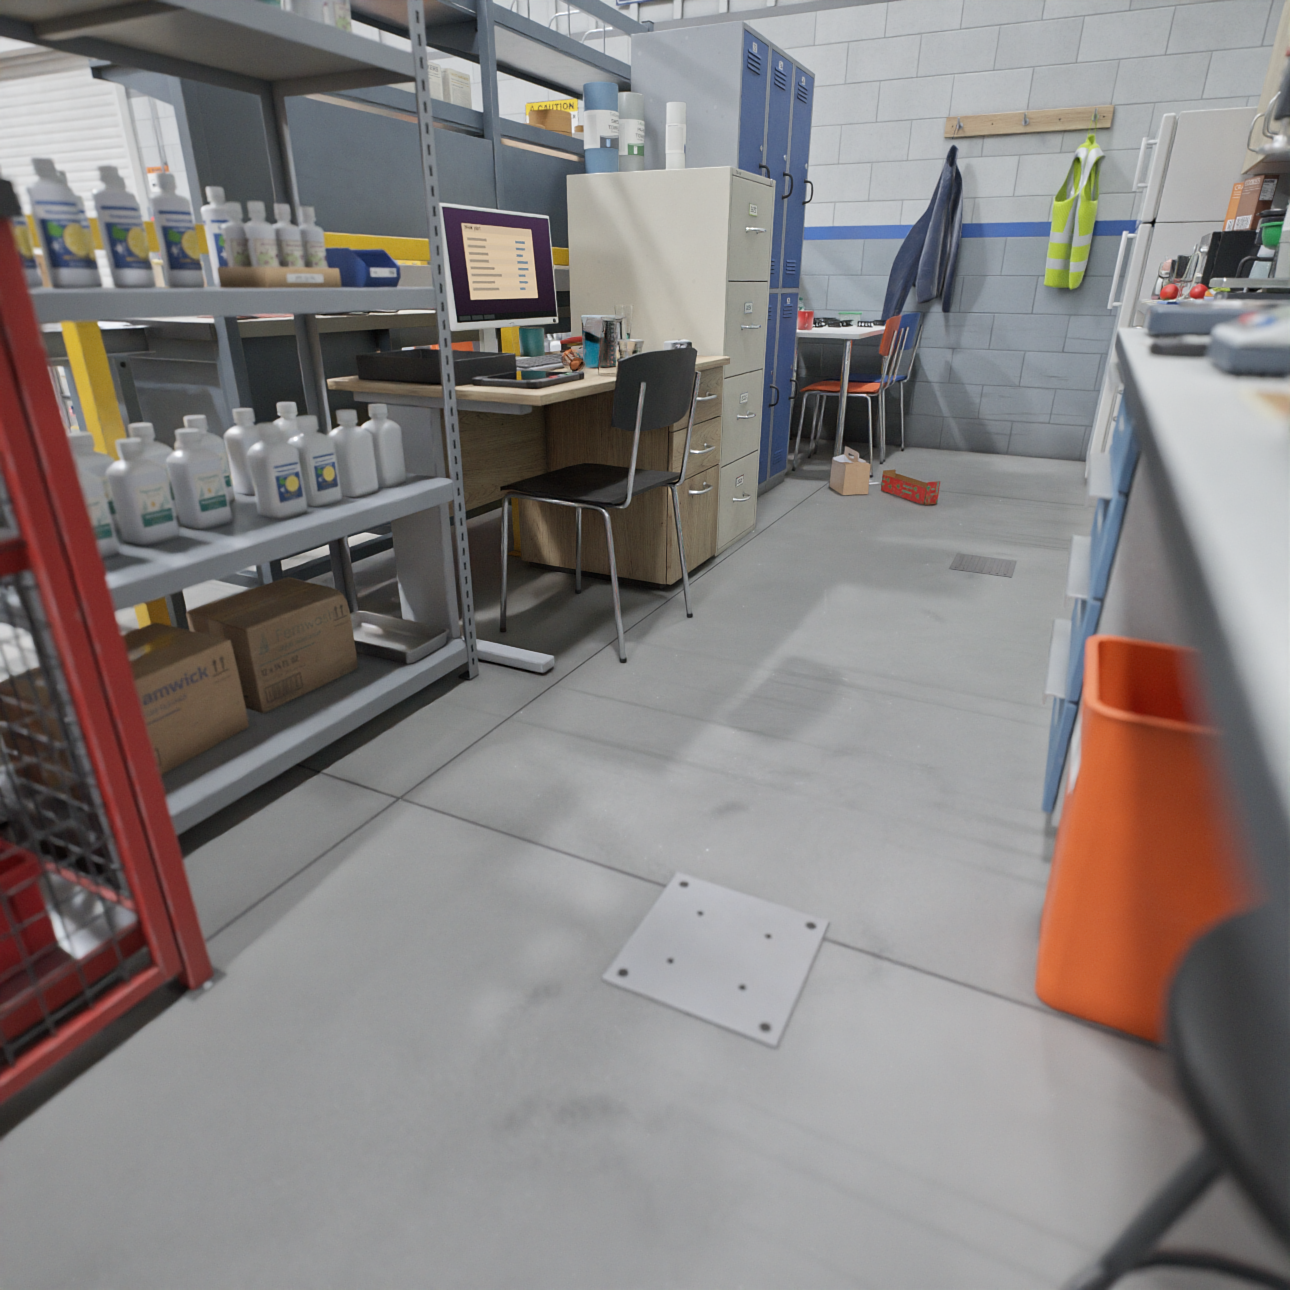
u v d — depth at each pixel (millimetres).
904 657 2382
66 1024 1101
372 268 1735
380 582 2944
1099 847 1099
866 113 4865
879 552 3305
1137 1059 1153
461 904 1431
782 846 1582
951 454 5193
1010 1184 992
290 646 1865
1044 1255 920
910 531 3585
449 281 2287
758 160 3332
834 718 2047
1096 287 4674
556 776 1801
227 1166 1006
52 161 1291
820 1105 1085
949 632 2554
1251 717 188
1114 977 1164
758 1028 1192
